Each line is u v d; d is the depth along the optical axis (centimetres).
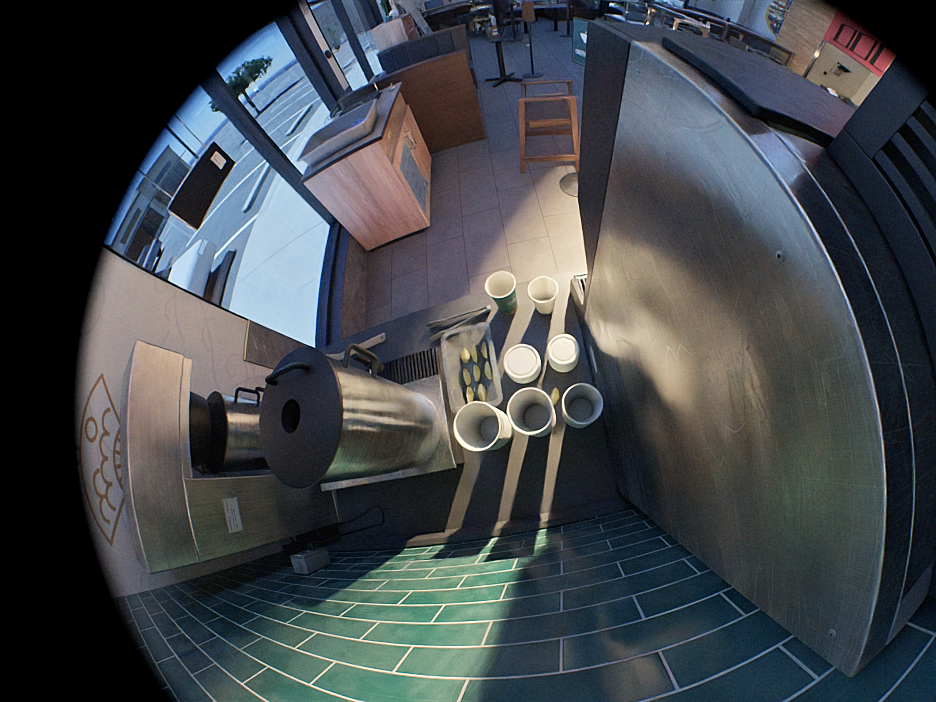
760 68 10.5
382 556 73.5
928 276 7.0
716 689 15.1
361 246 184.0
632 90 17.2
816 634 11.4
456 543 81.1
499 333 98.0
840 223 9.4
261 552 68.3
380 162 117.2
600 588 40.4
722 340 21.1
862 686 6.6
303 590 44.2
